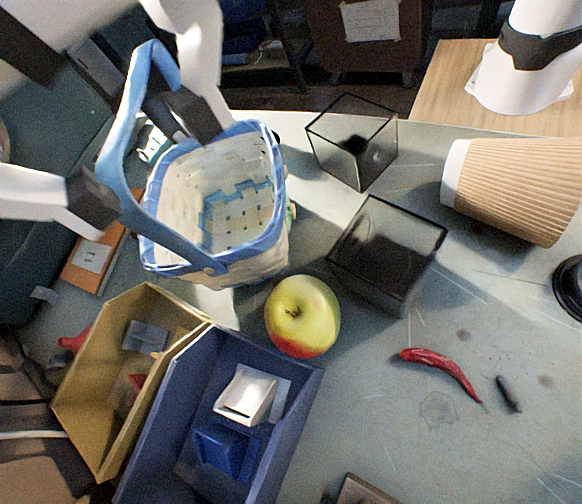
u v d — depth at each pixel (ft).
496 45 1.451
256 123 1.009
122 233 1.518
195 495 0.833
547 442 0.647
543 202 0.654
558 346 0.718
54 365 1.256
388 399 0.817
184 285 1.253
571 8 1.107
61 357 1.305
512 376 0.728
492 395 0.726
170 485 0.831
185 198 1.179
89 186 0.257
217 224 1.291
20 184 0.227
